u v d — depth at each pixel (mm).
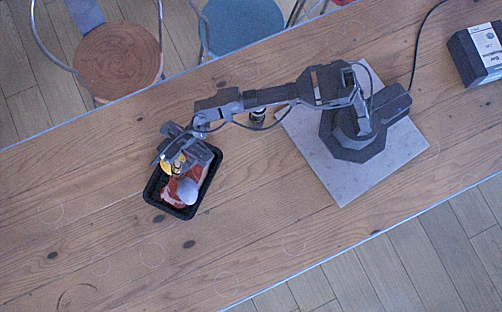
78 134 1647
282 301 2555
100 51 2040
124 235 1572
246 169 1639
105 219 1582
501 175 2765
